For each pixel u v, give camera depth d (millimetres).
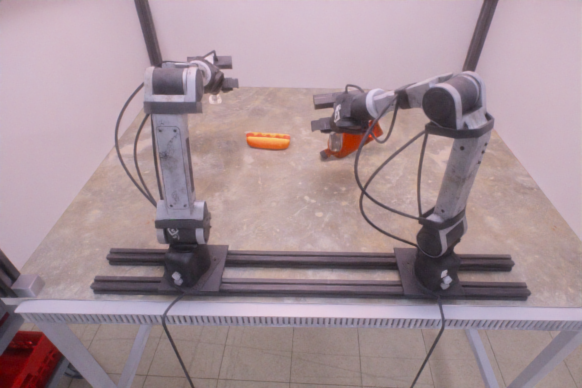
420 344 1608
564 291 807
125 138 1265
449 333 1650
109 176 1098
